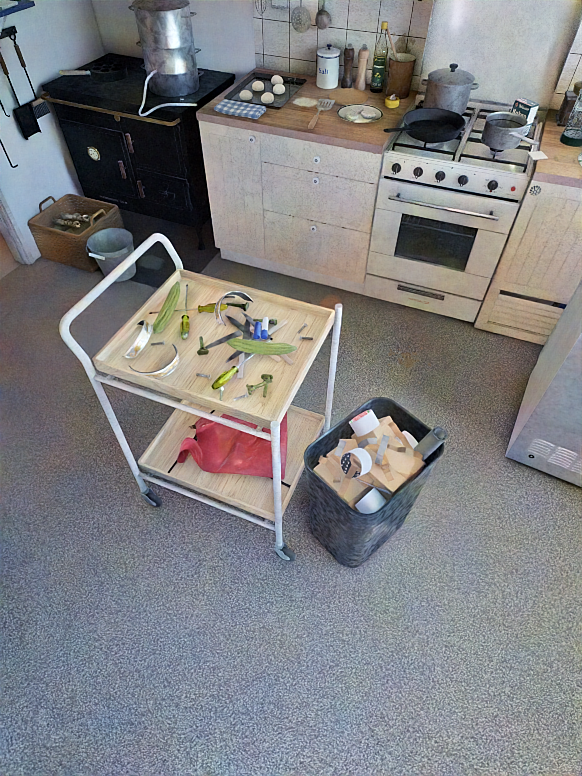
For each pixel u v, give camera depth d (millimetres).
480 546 1805
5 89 2487
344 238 2476
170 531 1837
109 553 1783
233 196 2558
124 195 2893
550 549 1801
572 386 1650
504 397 2267
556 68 2159
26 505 1906
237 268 2907
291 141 2230
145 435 2120
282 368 1346
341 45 2466
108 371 1331
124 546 1800
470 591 1701
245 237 2717
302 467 1709
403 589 1703
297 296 2739
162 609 1659
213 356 1375
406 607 1665
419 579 1726
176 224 3210
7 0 2212
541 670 1551
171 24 2295
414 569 1748
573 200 1959
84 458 2044
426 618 1644
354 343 2496
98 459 2041
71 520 1866
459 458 2050
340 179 2265
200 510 1892
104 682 1523
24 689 1514
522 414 2036
